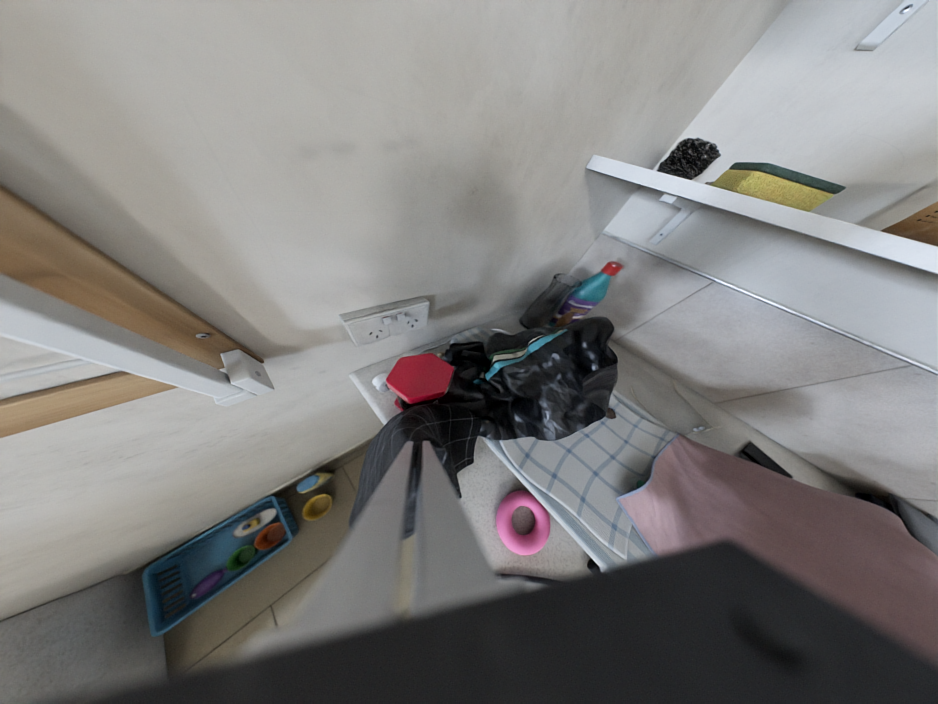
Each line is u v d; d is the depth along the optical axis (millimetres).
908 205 279
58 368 119
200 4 88
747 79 311
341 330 292
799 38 274
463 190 224
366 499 224
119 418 214
